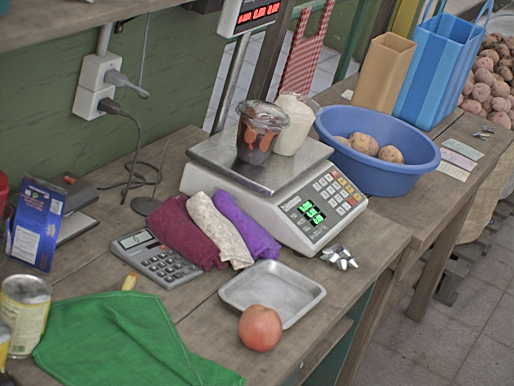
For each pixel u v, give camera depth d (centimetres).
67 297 169.8
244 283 188.5
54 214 168.3
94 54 190.6
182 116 242.2
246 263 192.6
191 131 244.3
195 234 188.4
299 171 212.3
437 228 258.8
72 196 184.5
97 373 154.1
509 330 379.4
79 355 156.4
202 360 163.5
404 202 262.4
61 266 177.5
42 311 150.4
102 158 214.0
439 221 258.3
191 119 247.9
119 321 164.9
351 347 268.3
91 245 186.3
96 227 192.4
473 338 366.8
